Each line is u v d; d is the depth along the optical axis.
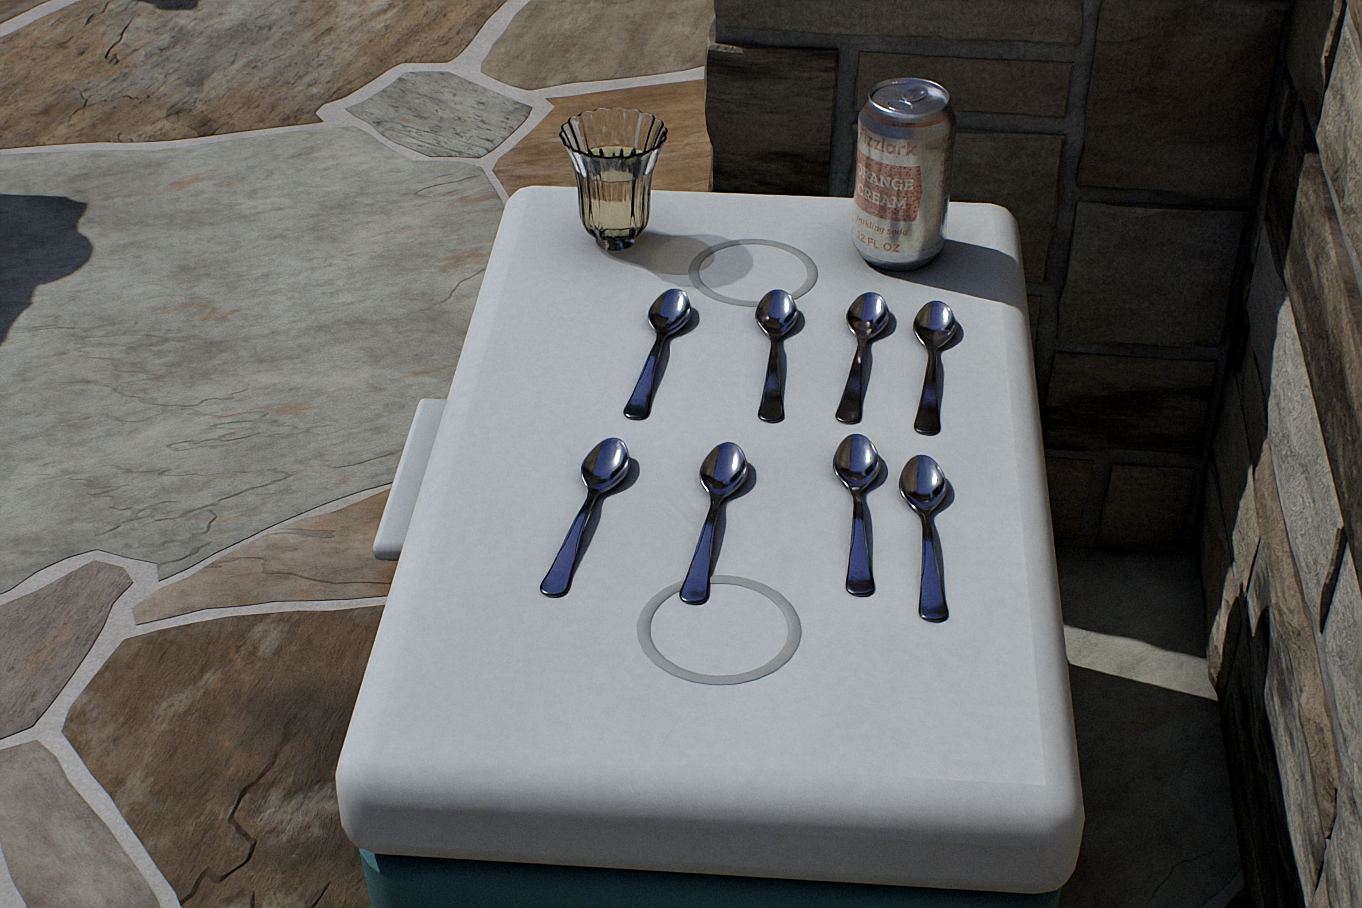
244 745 1.601
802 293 1.363
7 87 2.539
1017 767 1.005
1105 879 1.489
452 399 1.273
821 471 1.203
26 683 1.658
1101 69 1.518
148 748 1.598
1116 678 1.663
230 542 1.808
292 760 1.588
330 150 2.404
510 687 1.052
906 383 1.277
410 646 1.077
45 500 1.856
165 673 1.669
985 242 1.418
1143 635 1.706
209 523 1.828
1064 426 1.715
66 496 1.860
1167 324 1.644
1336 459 1.245
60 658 1.683
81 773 1.579
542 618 1.095
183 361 2.041
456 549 1.143
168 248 2.220
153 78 2.561
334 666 1.675
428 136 2.434
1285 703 1.379
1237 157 1.545
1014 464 1.208
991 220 1.443
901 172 1.332
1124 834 1.525
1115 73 1.516
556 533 1.155
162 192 2.321
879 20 1.520
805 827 0.997
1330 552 1.259
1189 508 1.763
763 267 1.391
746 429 1.237
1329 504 1.269
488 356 1.302
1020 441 1.229
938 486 1.183
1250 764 1.482
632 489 1.188
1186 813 1.542
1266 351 1.507
